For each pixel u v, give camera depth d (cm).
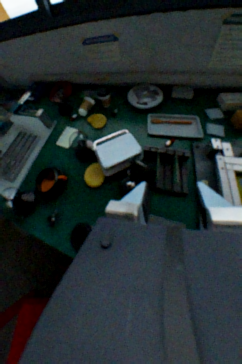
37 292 68.9
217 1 39.5
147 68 68.6
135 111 65.5
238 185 31.1
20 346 51.2
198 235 5.2
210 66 56.8
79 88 90.0
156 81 69.1
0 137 72.0
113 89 81.2
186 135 49.1
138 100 65.0
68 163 54.2
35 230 39.2
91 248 6.0
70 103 77.9
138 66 69.4
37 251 85.8
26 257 83.8
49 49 78.1
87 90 84.8
